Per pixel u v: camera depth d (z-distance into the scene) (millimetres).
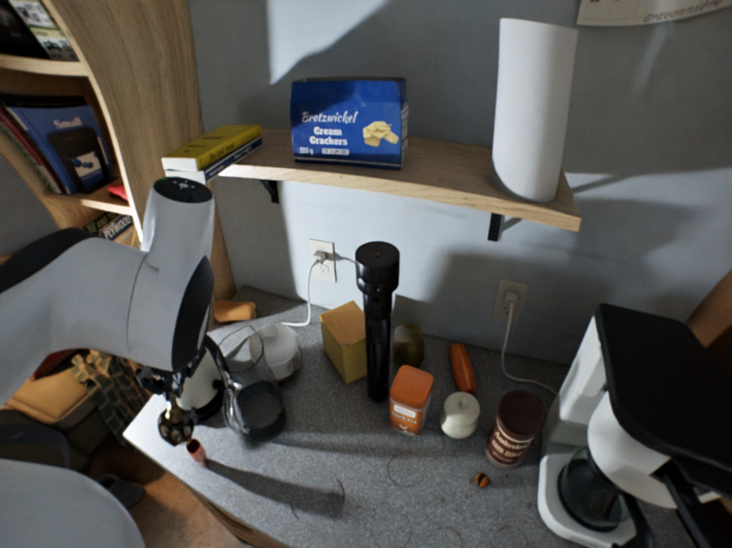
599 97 511
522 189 455
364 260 586
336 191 827
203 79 782
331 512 578
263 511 569
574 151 584
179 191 295
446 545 518
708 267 572
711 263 567
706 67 440
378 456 677
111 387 1336
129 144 631
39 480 112
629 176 555
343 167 553
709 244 552
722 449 311
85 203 802
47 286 202
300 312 1020
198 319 277
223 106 808
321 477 637
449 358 879
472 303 852
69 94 892
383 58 631
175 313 256
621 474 379
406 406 665
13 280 194
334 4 595
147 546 1169
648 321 467
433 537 533
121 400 1403
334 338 794
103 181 905
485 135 642
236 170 600
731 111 456
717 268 568
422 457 671
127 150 629
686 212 539
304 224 911
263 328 820
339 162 557
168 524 1231
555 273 729
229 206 976
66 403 1222
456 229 769
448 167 552
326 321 830
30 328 184
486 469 636
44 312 197
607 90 498
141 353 249
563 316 773
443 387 810
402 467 655
